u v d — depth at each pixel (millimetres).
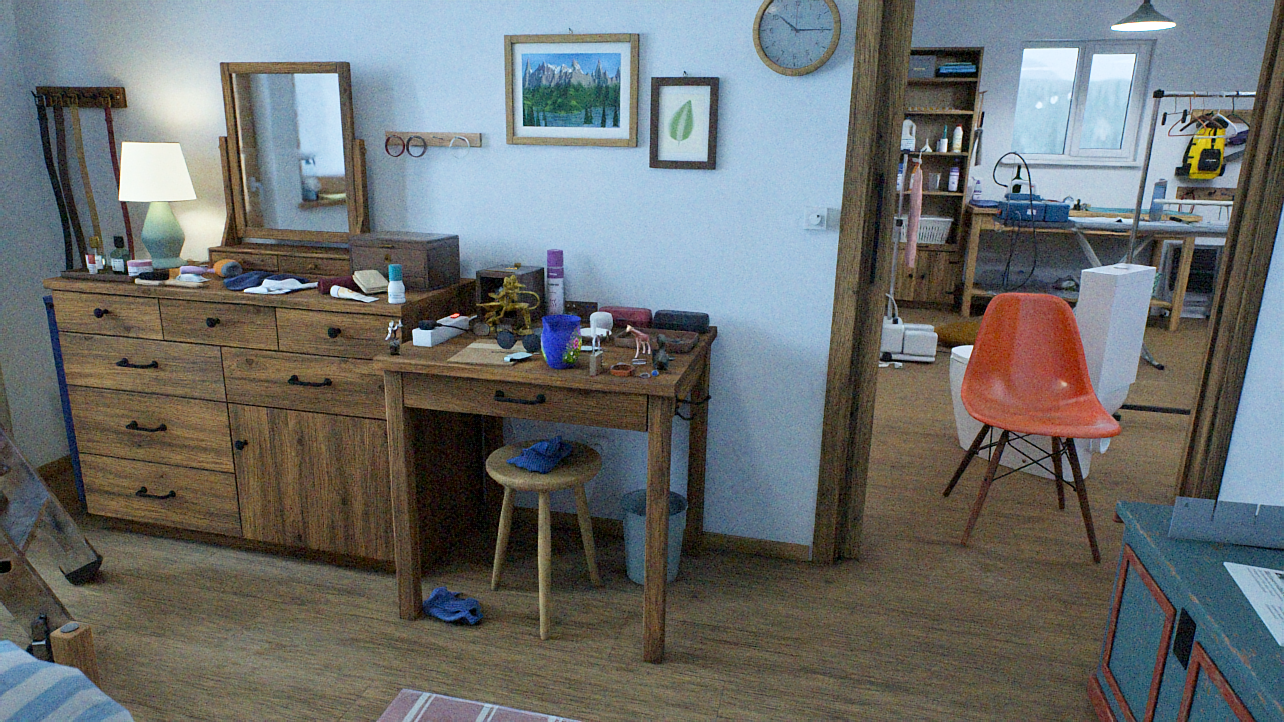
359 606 2285
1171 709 1512
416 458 2325
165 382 2435
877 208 2281
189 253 2901
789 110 2277
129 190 2574
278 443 2385
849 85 2222
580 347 1953
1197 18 6192
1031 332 2915
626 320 2392
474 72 2477
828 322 2394
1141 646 1670
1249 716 1237
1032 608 2347
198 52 2695
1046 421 2617
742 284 2430
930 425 3905
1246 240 2083
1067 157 6716
